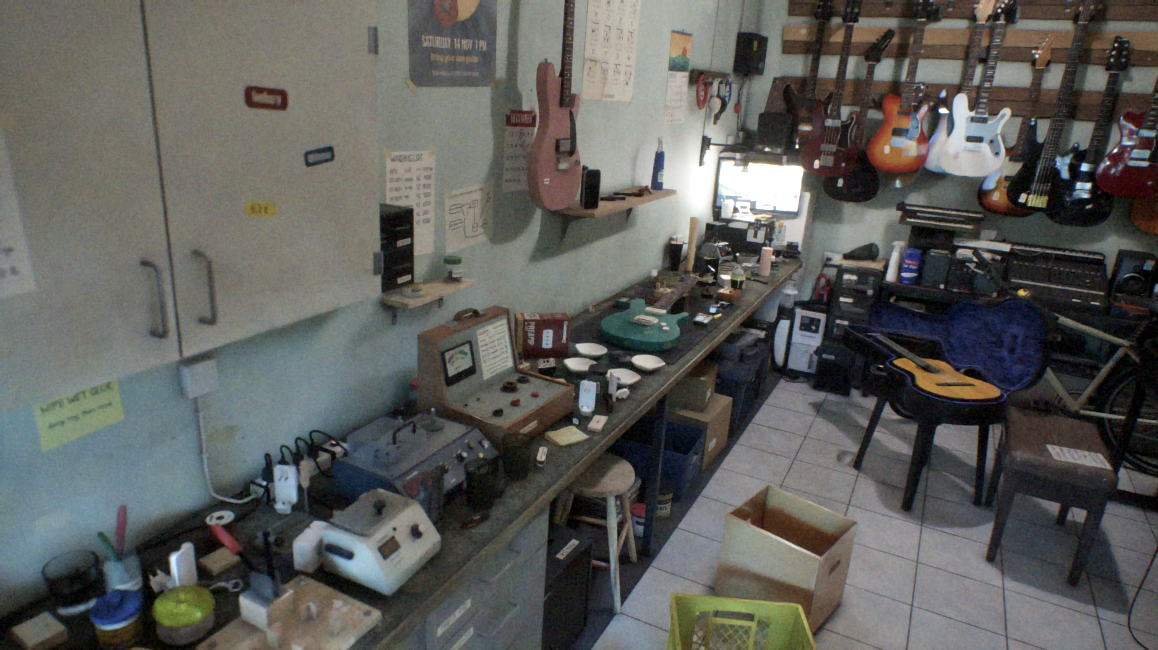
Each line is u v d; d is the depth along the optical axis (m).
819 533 2.699
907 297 4.783
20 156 0.915
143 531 1.526
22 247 0.936
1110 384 3.727
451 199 2.241
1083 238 4.259
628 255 3.609
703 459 3.529
